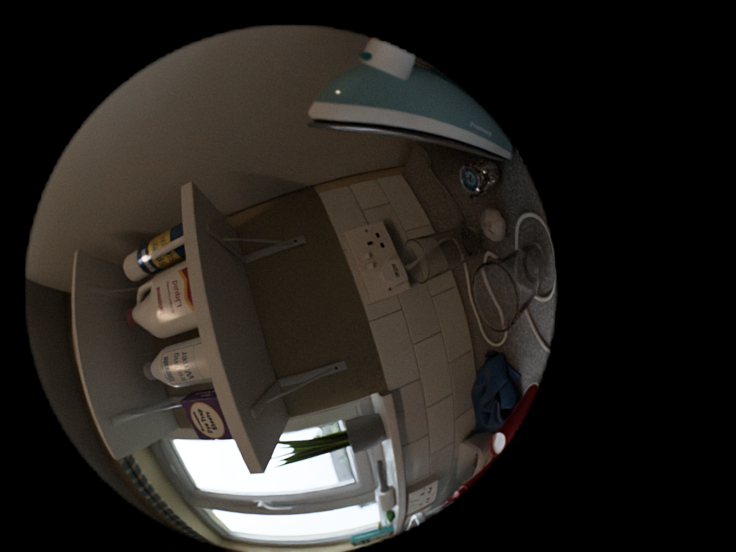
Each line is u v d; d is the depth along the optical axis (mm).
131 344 380
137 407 320
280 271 440
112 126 133
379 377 374
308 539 394
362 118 120
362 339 393
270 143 301
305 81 188
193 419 292
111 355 309
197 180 329
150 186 290
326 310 413
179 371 293
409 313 379
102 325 309
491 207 198
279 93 204
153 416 352
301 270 434
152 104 144
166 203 350
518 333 184
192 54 87
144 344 424
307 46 118
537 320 128
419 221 404
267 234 459
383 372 371
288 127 275
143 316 320
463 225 290
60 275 334
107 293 342
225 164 318
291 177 406
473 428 291
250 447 201
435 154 276
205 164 300
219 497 489
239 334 301
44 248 206
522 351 168
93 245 338
